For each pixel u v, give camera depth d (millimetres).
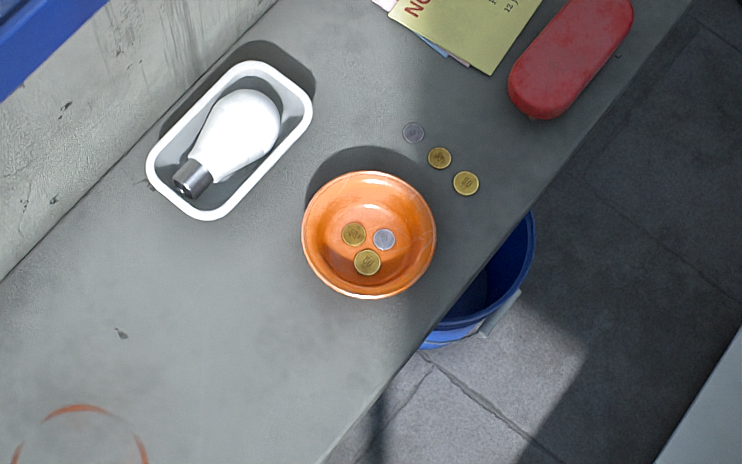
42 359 838
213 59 938
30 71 521
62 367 837
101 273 866
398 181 873
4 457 809
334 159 913
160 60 849
